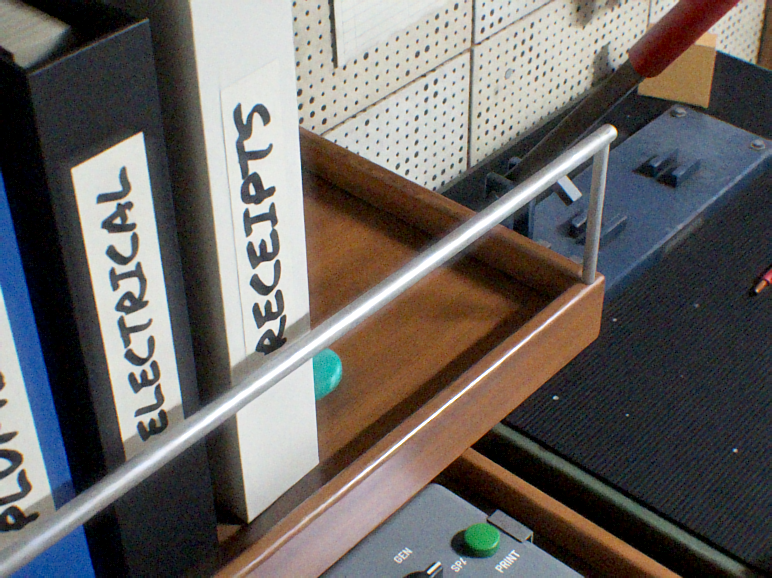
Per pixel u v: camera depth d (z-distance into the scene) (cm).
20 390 51.9
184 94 53.2
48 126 47.5
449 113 120.8
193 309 61.4
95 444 57.7
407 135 117.3
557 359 78.9
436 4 111.4
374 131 113.3
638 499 93.5
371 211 89.6
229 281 58.9
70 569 59.0
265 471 67.7
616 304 109.9
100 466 58.5
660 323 108.0
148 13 52.2
